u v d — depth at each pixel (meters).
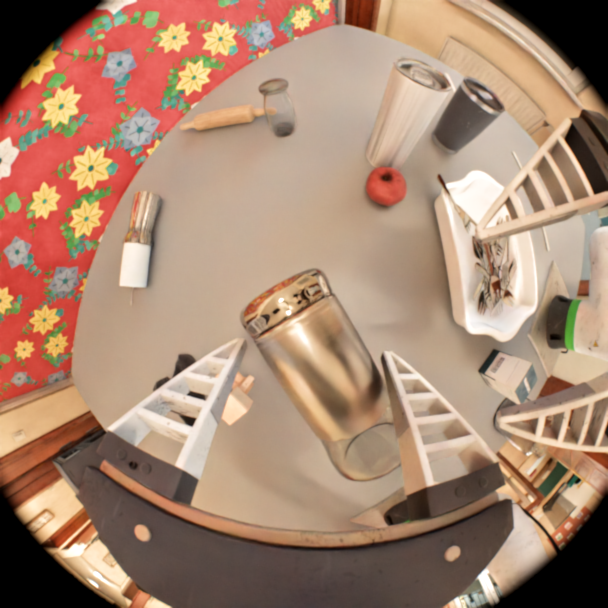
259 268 0.341
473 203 0.293
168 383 0.076
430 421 0.066
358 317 0.332
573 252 0.262
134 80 0.151
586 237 0.771
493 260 0.278
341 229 0.328
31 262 0.174
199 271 0.349
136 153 0.311
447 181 0.306
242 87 0.325
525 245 0.255
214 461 0.370
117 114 0.188
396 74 0.120
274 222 0.335
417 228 0.317
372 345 0.332
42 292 0.233
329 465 0.349
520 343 0.303
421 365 0.326
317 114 0.318
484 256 0.297
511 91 0.287
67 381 0.389
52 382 0.317
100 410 0.406
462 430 0.061
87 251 0.344
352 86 0.307
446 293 0.318
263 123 0.328
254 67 0.319
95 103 0.121
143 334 0.367
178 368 0.357
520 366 0.219
